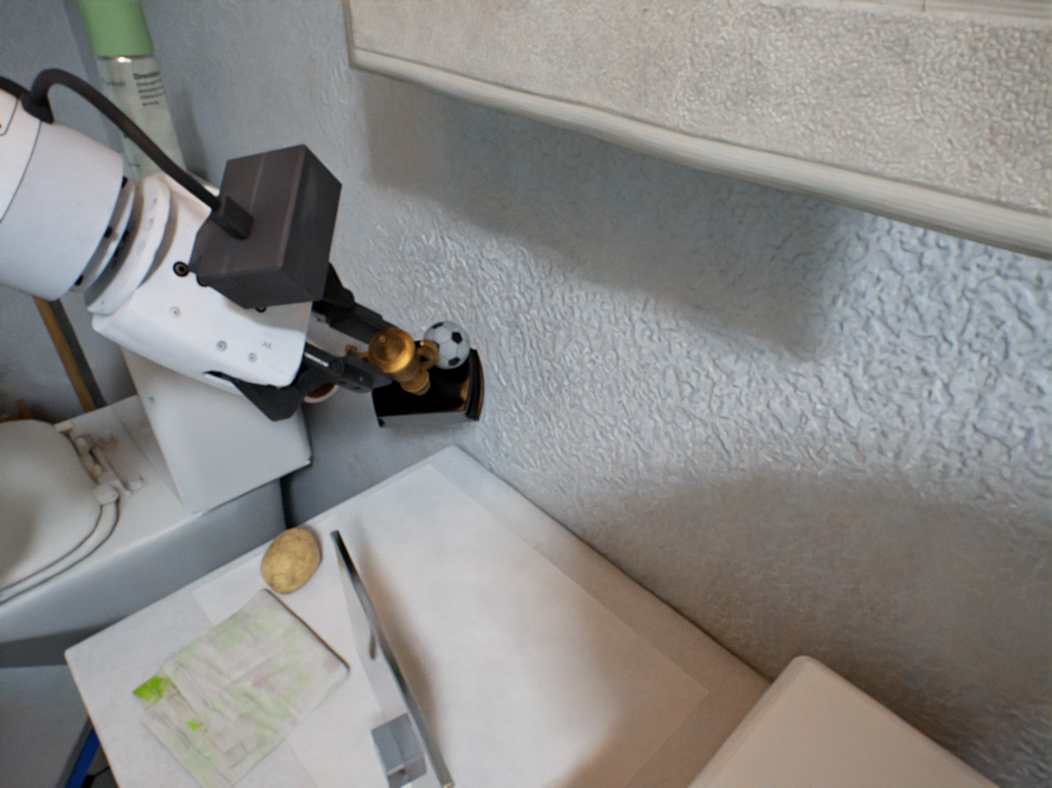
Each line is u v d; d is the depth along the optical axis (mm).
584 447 544
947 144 205
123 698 464
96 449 1029
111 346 809
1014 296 282
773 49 228
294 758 433
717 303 395
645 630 517
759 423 406
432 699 467
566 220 460
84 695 466
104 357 902
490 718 456
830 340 351
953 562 348
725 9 233
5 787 559
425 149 547
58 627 888
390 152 587
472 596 540
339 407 920
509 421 613
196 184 266
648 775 428
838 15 212
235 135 823
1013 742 363
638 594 545
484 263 548
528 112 324
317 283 307
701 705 467
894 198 220
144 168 728
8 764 574
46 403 1405
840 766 341
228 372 361
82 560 862
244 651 491
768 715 363
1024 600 329
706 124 255
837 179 231
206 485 891
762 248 360
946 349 311
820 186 237
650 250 416
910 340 321
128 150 720
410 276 643
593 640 508
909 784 334
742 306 383
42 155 278
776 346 376
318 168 312
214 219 281
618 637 511
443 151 531
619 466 521
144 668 483
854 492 376
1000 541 326
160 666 485
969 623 355
